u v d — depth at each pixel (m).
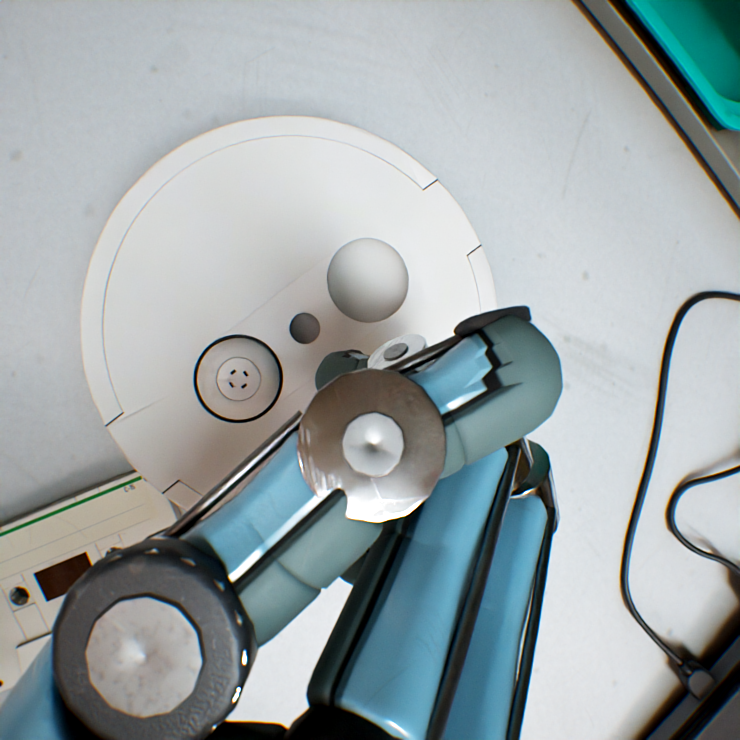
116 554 0.054
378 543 0.073
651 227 0.261
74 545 0.192
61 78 0.191
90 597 0.052
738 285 0.277
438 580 0.067
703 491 0.277
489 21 0.234
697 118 0.241
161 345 0.163
